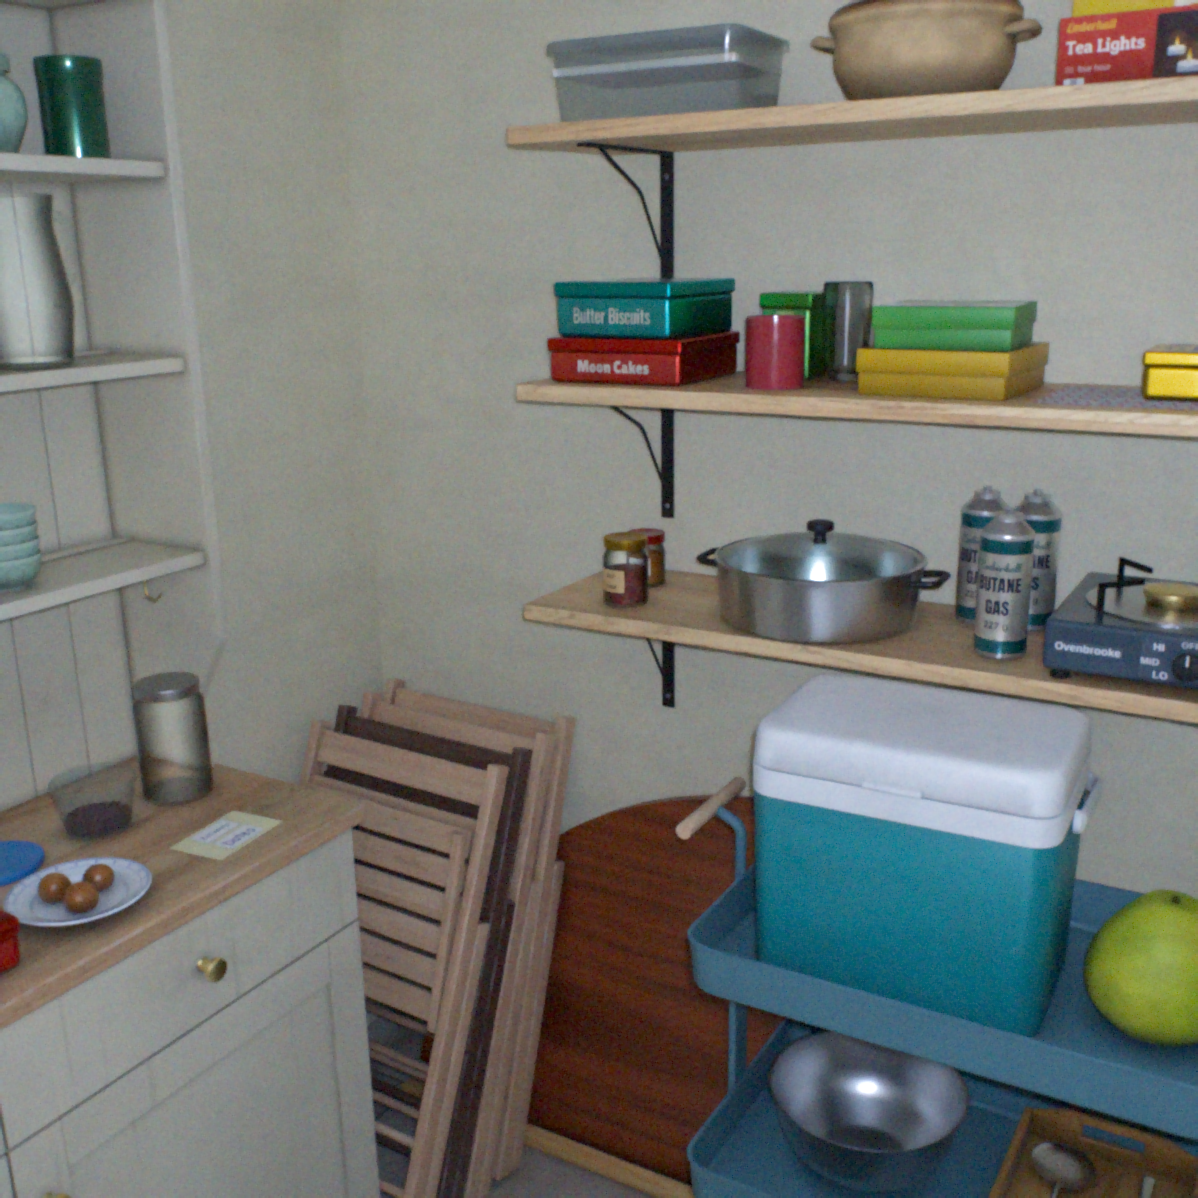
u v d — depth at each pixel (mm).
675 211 2020
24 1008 1396
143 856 1709
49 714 1901
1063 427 1509
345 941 1894
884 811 1486
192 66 1997
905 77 1549
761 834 1581
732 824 1743
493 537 2360
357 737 2343
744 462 2064
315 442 2340
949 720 1556
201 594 1891
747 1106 1869
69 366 1664
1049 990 1532
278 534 2287
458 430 2342
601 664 2305
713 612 1918
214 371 2113
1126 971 1446
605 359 1850
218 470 2147
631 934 2316
